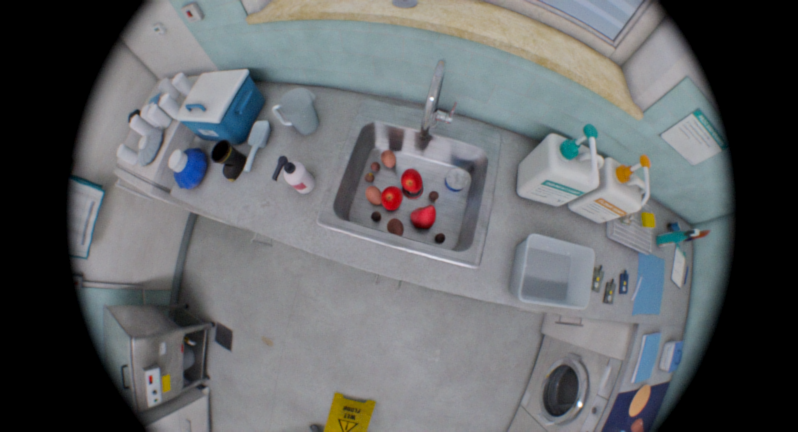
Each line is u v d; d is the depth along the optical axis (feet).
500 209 2.587
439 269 2.440
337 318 5.085
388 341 4.990
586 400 2.688
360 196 3.179
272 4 1.742
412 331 5.048
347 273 5.314
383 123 2.804
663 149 1.747
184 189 2.604
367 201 3.165
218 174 2.651
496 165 2.689
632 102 1.528
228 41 2.134
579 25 1.529
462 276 2.426
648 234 2.516
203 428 3.549
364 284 5.267
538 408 3.797
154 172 2.354
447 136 2.765
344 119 2.813
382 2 1.680
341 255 2.459
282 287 5.205
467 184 3.235
